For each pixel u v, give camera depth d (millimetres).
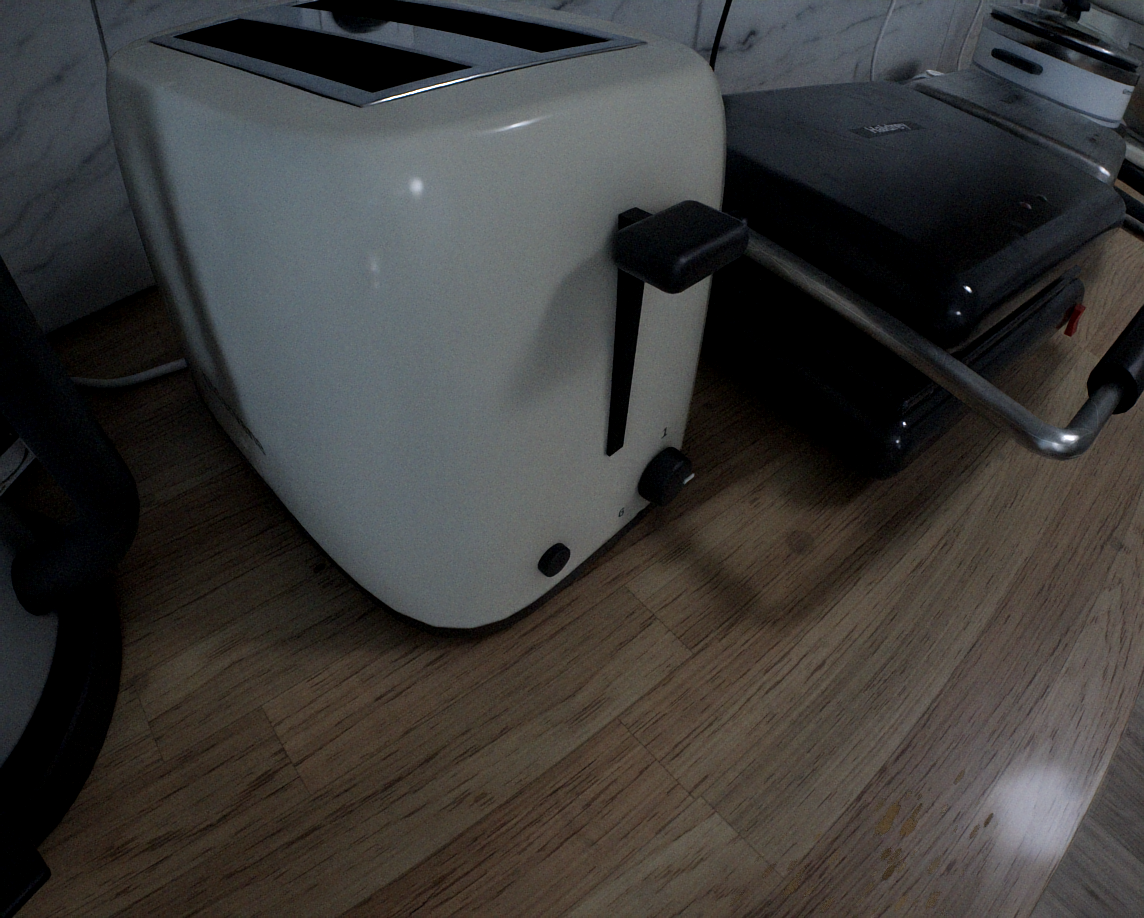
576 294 168
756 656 255
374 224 130
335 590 263
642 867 197
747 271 340
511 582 229
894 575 284
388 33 187
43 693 184
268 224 138
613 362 198
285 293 149
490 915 183
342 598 261
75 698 197
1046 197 313
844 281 264
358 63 191
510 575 225
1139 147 847
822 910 187
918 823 207
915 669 251
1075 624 267
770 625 265
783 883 193
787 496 314
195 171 152
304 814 200
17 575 182
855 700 242
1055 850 195
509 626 250
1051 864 191
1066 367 413
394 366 152
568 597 269
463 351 154
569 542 242
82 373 348
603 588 273
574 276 164
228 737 215
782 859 199
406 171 125
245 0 334
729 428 344
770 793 216
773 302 324
